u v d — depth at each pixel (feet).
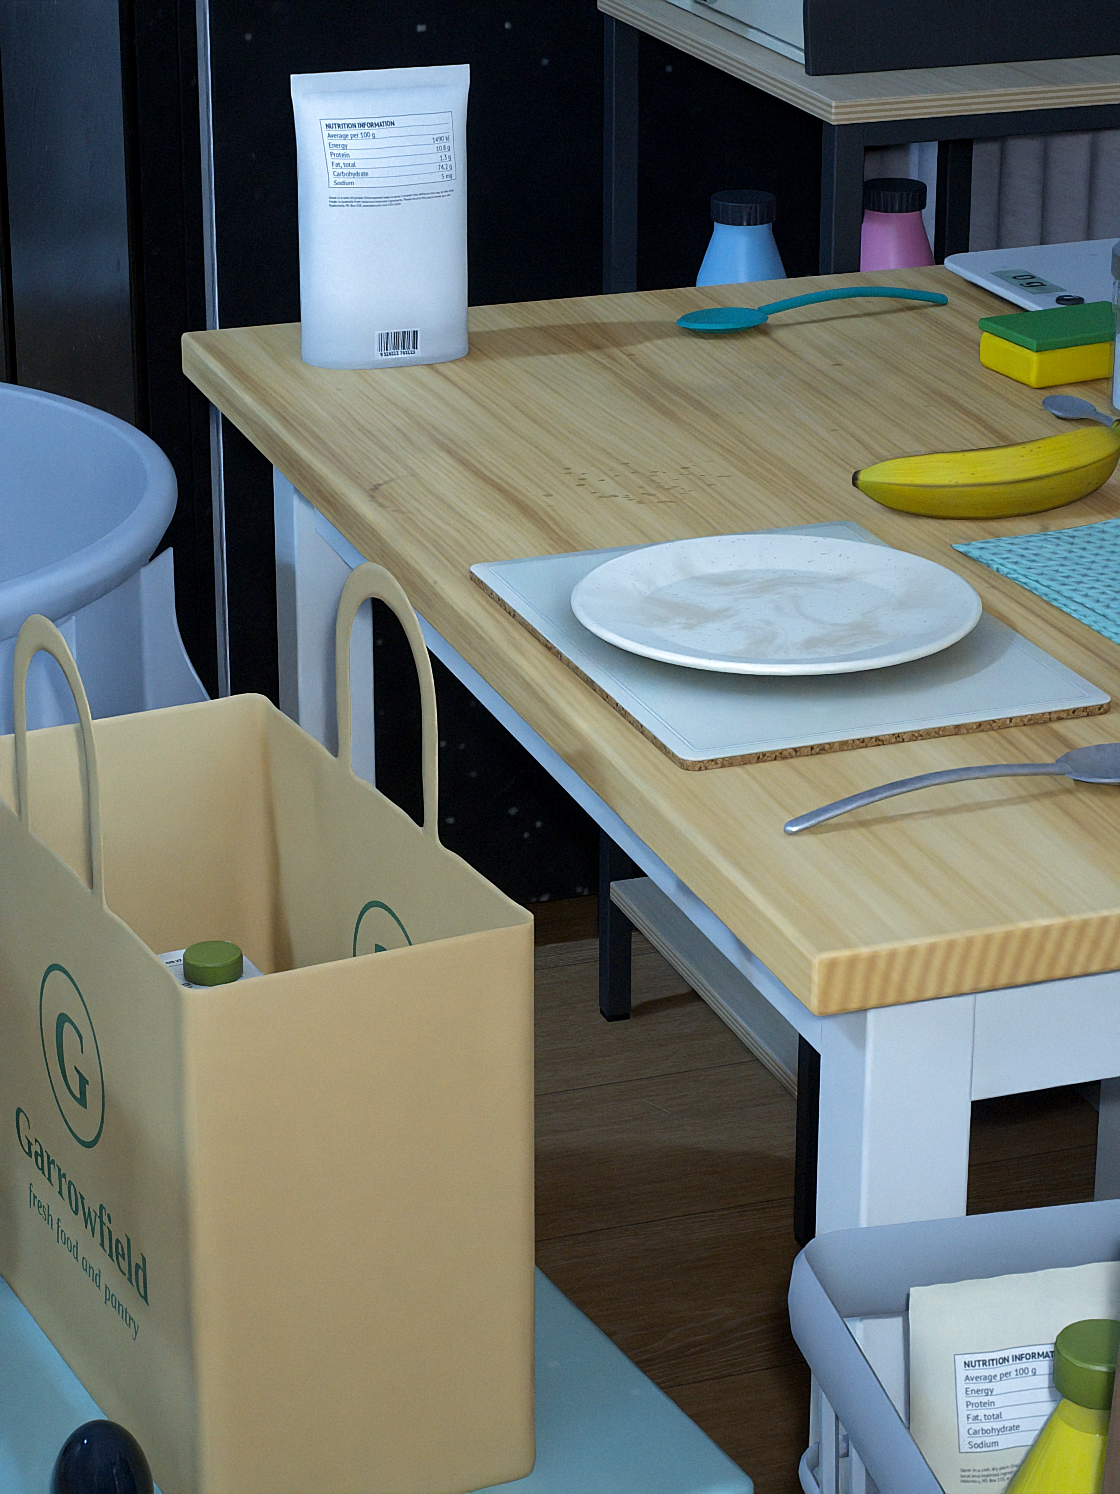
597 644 5.910
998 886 5.075
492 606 6.140
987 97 8.259
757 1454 8.321
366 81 7.367
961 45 8.485
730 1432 8.406
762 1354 8.722
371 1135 5.195
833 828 5.264
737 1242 9.220
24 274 11.019
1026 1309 4.672
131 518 7.042
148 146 9.616
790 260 10.343
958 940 4.931
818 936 4.921
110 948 5.269
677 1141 9.719
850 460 6.900
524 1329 5.422
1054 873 5.116
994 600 6.171
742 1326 8.842
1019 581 6.237
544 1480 5.511
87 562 6.817
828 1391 4.673
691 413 7.184
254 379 7.401
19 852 5.588
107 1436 5.260
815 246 10.354
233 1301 5.178
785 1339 8.786
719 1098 9.949
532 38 9.869
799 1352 8.731
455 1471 5.452
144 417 9.863
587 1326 5.927
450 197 7.407
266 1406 5.265
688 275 10.254
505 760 10.574
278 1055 5.084
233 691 10.219
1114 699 5.743
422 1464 5.423
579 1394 5.736
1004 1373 4.669
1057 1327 4.679
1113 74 8.421
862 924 4.957
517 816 10.648
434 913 5.529
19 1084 5.790
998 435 7.051
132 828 6.016
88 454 7.703
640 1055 10.189
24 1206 5.877
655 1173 9.555
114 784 5.976
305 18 9.641
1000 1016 5.224
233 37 9.594
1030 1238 4.913
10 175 11.037
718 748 5.494
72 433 7.739
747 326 7.681
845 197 8.240
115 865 6.024
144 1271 5.373
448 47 9.799
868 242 9.488
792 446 6.982
